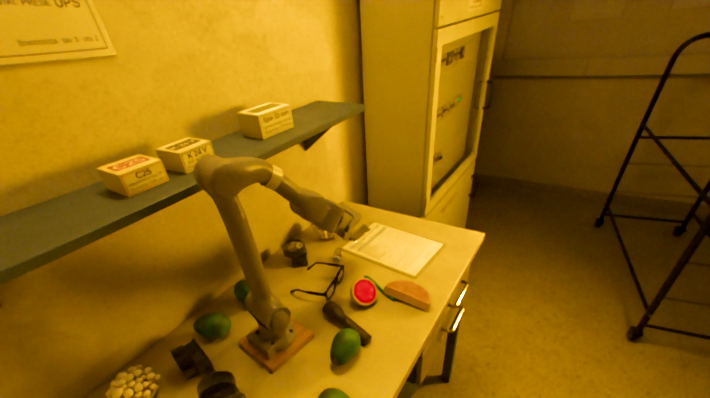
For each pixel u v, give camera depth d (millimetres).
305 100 1179
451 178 1772
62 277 720
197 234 957
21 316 683
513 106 3054
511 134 3178
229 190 613
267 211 1165
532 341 1929
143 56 737
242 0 893
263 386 808
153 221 844
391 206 1639
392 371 817
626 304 2108
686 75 2442
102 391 831
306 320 968
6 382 695
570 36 2631
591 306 2111
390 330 918
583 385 1703
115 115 721
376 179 1603
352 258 1191
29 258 506
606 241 2626
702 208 2764
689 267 2338
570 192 3173
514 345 1914
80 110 672
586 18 2539
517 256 2550
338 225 890
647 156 2764
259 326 849
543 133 3042
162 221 863
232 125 960
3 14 567
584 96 2767
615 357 1819
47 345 732
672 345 1861
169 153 722
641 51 2488
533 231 2799
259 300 795
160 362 886
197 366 819
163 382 837
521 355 1860
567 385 1707
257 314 813
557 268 2413
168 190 670
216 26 852
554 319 2046
